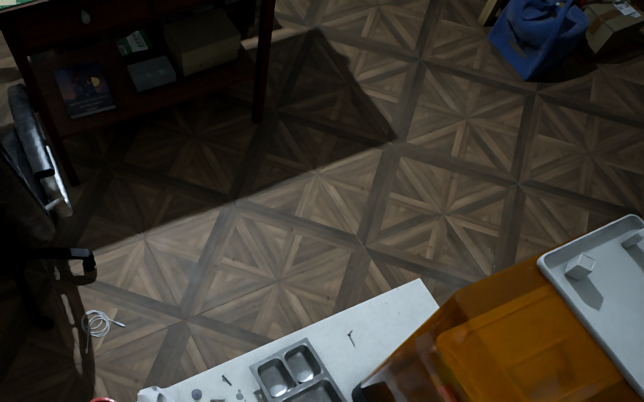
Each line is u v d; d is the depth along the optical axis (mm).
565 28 2119
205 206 1993
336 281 1905
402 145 2145
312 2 2418
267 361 967
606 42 2258
